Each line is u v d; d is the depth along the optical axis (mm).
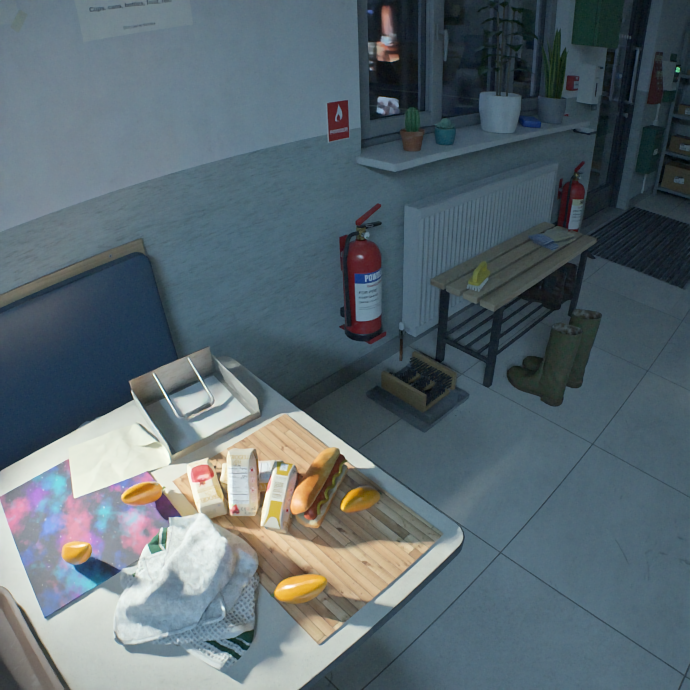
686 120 4235
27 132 964
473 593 1387
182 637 594
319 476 763
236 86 1287
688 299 2764
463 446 1887
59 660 564
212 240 1465
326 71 1465
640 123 3623
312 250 1767
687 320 2566
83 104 1027
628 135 3725
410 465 1821
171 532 729
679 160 4477
